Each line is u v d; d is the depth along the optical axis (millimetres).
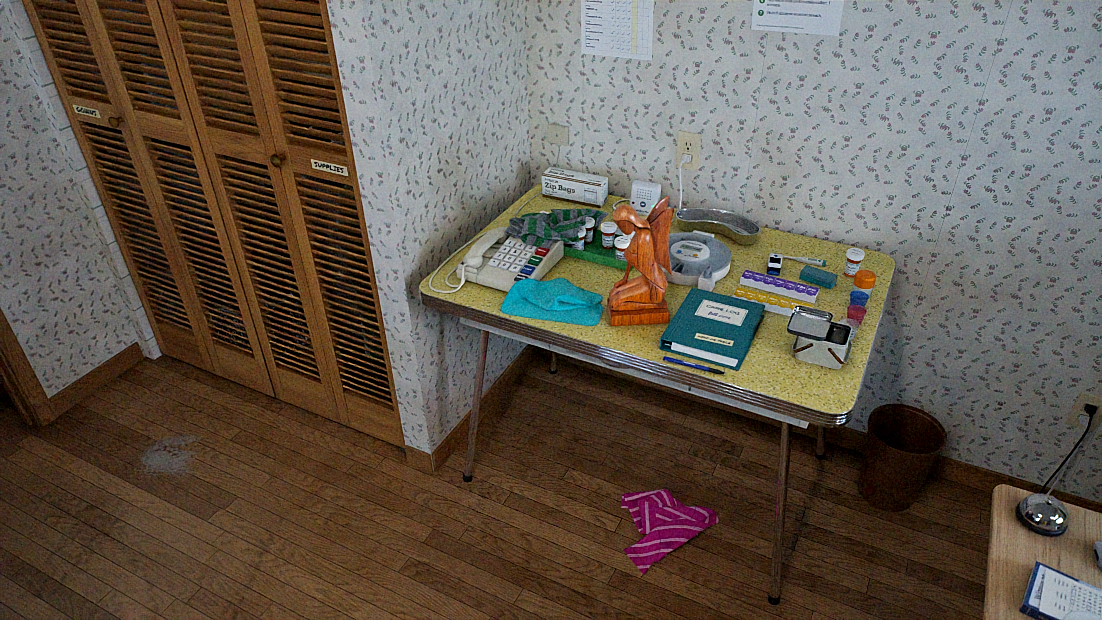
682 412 2679
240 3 1851
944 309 2134
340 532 2286
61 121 2433
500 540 2251
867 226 2112
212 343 2765
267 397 2786
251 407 2744
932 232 2038
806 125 2045
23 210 2448
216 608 2086
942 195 1977
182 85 2108
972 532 2241
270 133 2040
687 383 1726
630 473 2453
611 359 1794
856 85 1935
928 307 2152
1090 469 2180
